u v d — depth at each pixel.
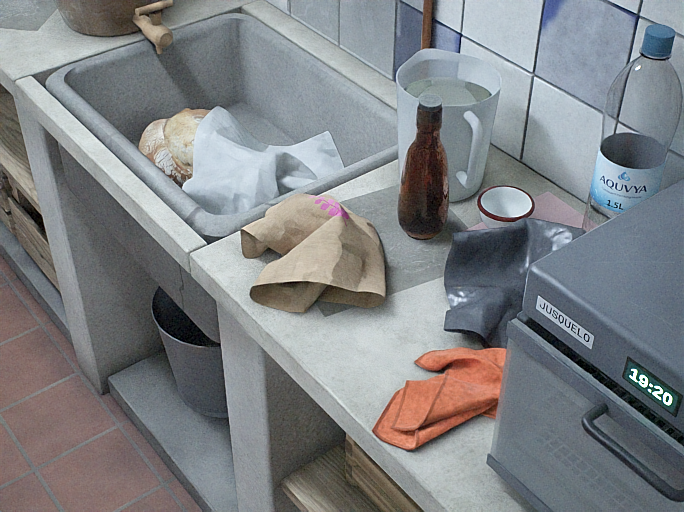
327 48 1.794
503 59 1.459
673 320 0.823
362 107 1.660
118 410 2.237
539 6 1.358
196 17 1.886
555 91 1.398
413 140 1.386
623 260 0.881
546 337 0.954
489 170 1.504
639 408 1.104
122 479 2.091
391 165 1.514
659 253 0.889
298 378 1.217
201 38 1.863
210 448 2.079
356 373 1.184
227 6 1.921
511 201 1.412
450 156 1.380
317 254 1.238
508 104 1.487
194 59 1.878
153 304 2.068
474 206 1.435
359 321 1.252
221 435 2.106
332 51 1.786
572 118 1.392
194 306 1.539
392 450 1.096
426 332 1.237
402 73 1.410
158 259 1.588
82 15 1.786
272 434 1.488
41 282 2.477
